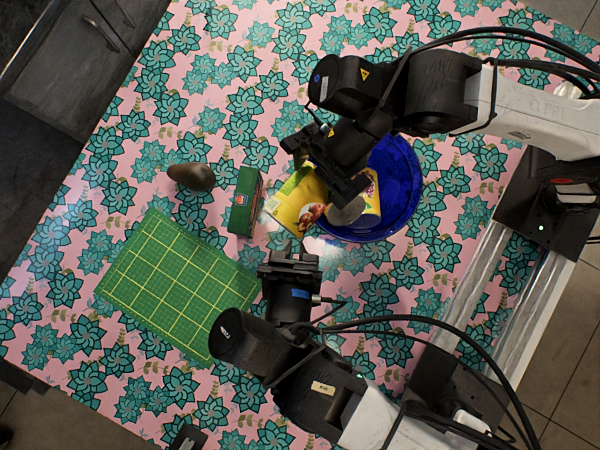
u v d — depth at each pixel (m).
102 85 1.242
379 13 1.005
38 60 0.982
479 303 0.943
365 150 0.545
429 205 0.963
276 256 0.540
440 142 0.976
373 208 0.839
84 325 0.936
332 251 0.953
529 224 0.902
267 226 0.957
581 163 0.529
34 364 0.929
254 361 0.449
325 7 1.006
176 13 1.004
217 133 0.977
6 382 1.674
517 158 0.973
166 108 0.982
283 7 1.006
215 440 0.915
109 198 0.963
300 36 0.999
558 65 0.483
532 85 0.989
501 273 0.949
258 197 0.920
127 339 0.934
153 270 0.946
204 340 0.932
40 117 1.099
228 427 0.917
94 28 1.090
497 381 0.895
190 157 0.972
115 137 0.976
